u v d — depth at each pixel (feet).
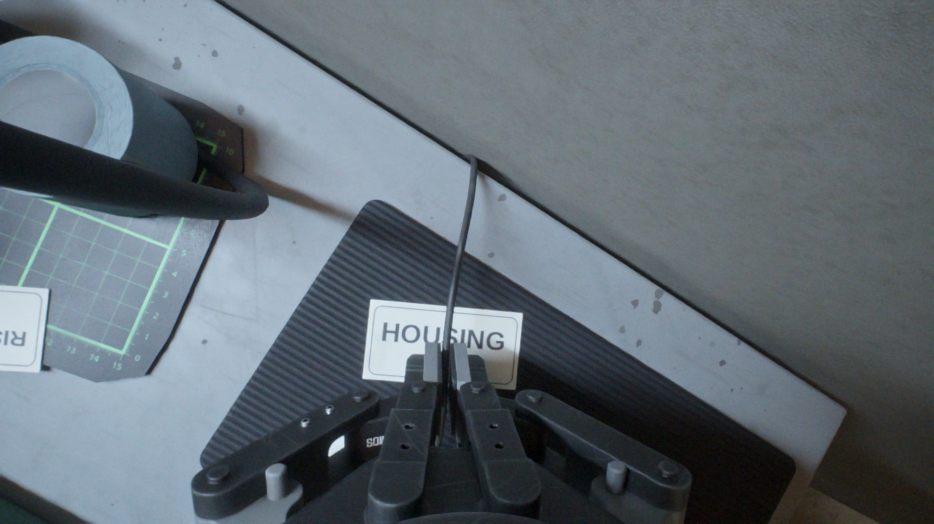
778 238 0.514
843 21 0.260
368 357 0.743
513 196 0.793
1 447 0.697
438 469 0.421
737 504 0.804
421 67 0.636
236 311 0.739
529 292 0.790
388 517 0.342
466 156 0.842
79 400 0.710
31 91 0.572
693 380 0.815
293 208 0.753
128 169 0.232
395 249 0.756
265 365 0.729
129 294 0.714
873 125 0.311
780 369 0.834
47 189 0.190
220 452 0.718
